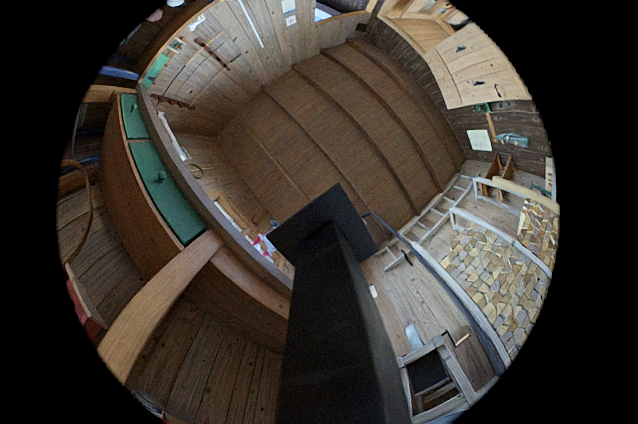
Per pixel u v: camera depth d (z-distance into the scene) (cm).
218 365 35.6
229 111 161.9
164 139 28.2
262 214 186.6
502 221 52.7
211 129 164.8
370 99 155.5
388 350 9.6
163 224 22.5
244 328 55.9
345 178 182.1
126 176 17.6
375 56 122.4
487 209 78.0
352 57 138.3
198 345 36.9
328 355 8.8
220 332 52.6
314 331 12.1
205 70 68.5
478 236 59.4
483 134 77.6
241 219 141.4
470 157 130.9
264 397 32.7
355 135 171.5
